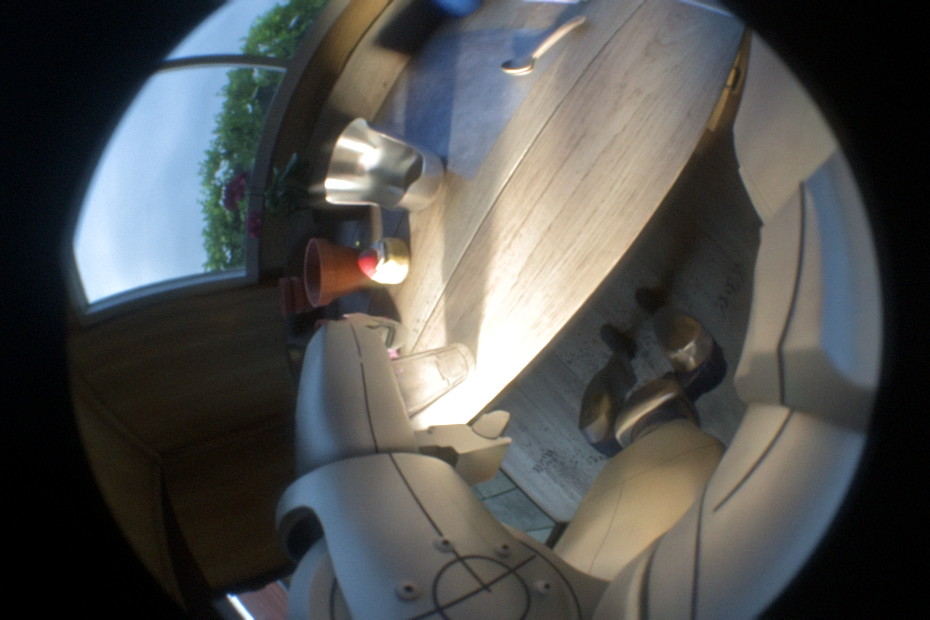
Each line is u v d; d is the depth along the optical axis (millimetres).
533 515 1399
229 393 596
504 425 122
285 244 495
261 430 830
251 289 457
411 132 305
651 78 96
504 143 224
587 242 201
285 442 896
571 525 165
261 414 827
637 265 818
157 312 204
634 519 103
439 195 297
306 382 61
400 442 59
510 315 269
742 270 506
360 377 69
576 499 1160
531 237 235
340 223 502
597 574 74
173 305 249
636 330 869
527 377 1249
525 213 232
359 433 53
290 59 134
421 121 288
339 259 352
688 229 638
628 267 844
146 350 199
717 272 591
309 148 323
